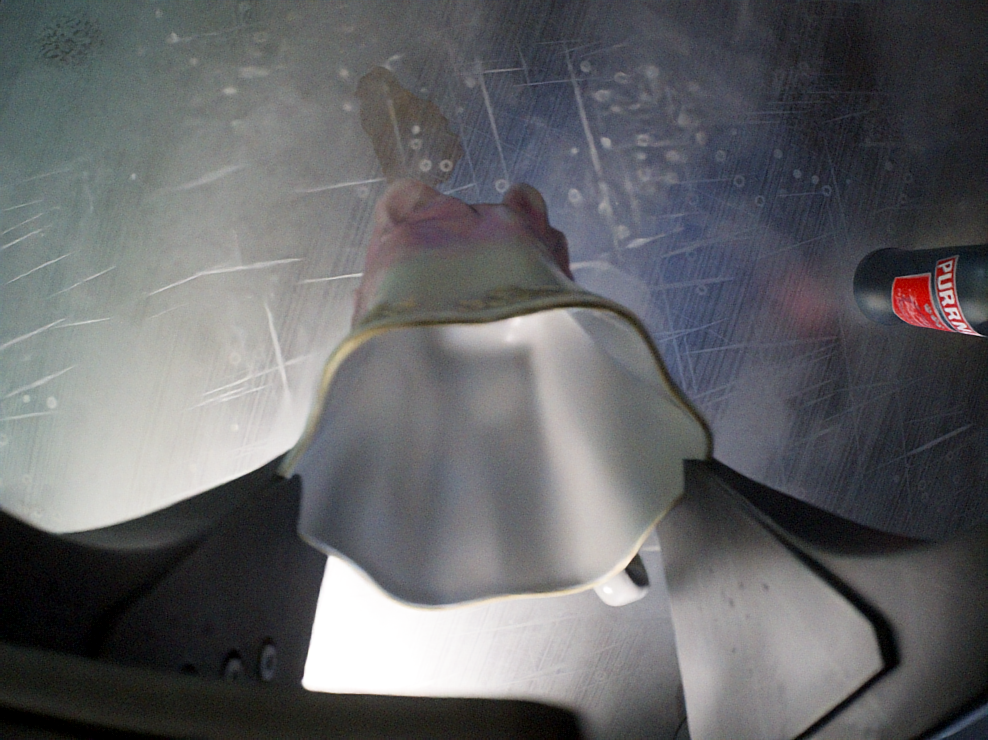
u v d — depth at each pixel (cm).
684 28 35.8
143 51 34.4
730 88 36.2
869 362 38.0
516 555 14.4
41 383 35.7
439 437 16.1
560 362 15.7
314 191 35.6
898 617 5.9
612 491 14.0
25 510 36.3
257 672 10.3
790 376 37.8
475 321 10.3
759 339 37.5
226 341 36.1
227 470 36.7
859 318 37.8
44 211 34.9
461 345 17.3
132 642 6.6
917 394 38.4
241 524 9.7
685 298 37.1
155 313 35.8
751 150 36.6
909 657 5.7
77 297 35.4
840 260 37.4
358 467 13.8
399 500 14.5
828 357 37.9
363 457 14.0
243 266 35.8
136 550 7.0
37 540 5.3
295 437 36.7
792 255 37.2
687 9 35.7
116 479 36.4
